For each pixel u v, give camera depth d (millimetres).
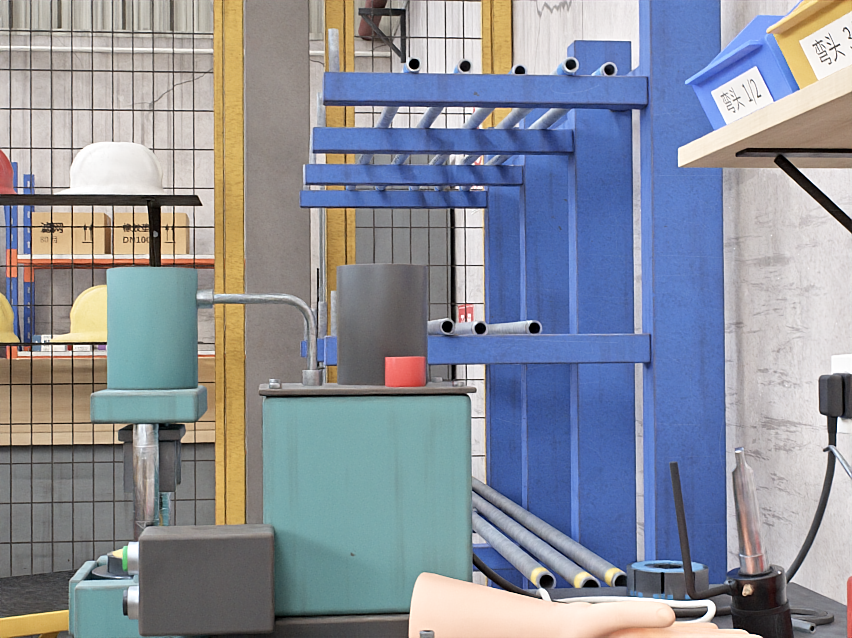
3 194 3316
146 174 3406
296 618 1328
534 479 2832
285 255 3447
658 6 1906
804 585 1709
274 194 3447
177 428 1377
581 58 2377
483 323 2315
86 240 6623
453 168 2838
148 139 7148
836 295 1608
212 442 3694
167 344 1379
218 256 3620
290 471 1331
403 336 1442
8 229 6524
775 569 1330
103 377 3667
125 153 3394
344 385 1439
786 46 1095
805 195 1700
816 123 1067
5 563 3629
